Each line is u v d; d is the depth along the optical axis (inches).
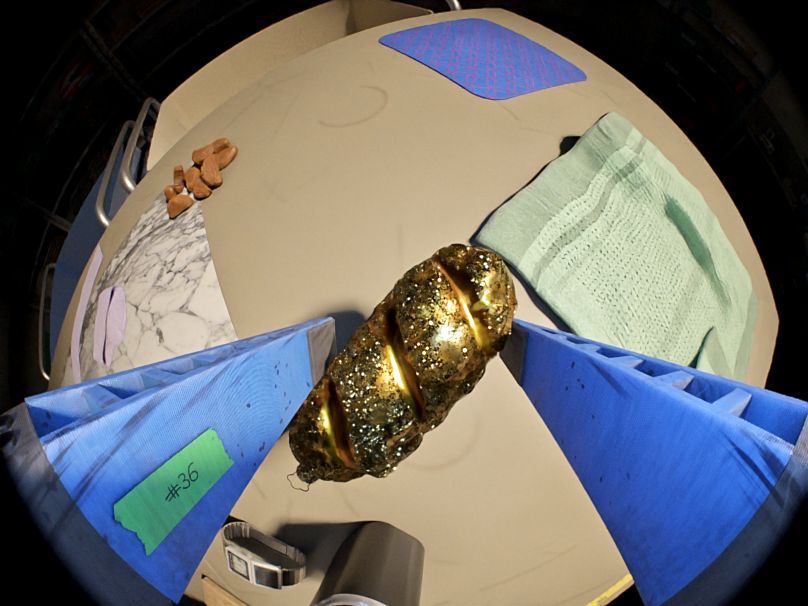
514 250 6.79
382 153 8.16
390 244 7.37
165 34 20.14
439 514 5.64
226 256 7.73
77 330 7.93
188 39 22.73
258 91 10.20
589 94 8.79
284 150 8.62
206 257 7.78
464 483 5.82
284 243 7.63
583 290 6.40
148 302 7.66
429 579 5.02
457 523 5.53
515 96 8.64
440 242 7.29
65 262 15.33
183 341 7.14
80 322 8.00
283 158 8.51
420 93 8.89
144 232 8.63
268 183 8.28
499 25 10.79
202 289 7.51
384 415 2.86
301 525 5.66
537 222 6.99
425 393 2.95
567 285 6.45
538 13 43.93
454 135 8.19
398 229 7.46
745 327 5.38
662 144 8.00
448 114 8.48
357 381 2.93
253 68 21.36
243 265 7.59
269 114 9.40
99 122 20.42
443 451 6.07
